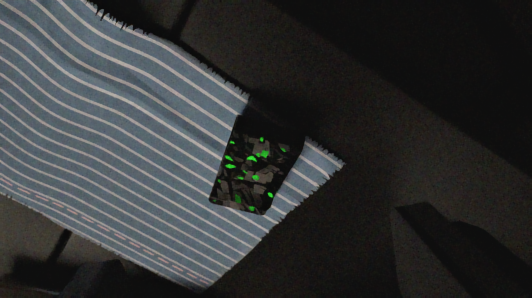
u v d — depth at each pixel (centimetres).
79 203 21.2
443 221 8.1
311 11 15.7
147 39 15.5
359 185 18.8
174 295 25.1
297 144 16.6
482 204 18.7
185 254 22.6
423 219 8.3
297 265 22.4
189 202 20.4
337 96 16.4
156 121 17.8
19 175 20.1
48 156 19.2
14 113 18.1
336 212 19.9
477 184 18.1
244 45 15.6
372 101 16.4
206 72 16.2
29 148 19.0
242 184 18.9
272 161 17.3
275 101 16.8
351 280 22.6
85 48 15.6
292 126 17.4
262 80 16.3
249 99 16.9
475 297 5.9
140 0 15.0
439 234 7.7
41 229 22.9
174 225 21.4
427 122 16.6
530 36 88.9
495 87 93.5
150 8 15.2
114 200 20.8
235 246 21.8
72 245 23.4
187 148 18.5
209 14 15.1
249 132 16.3
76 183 20.4
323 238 21.0
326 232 20.7
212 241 21.8
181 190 20.0
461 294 6.3
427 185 18.4
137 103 17.4
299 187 19.1
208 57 16.0
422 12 88.3
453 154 17.4
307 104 16.7
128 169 19.5
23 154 19.2
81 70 16.2
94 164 19.6
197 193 20.0
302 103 16.7
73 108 17.4
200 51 15.9
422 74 18.0
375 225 20.1
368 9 89.1
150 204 20.7
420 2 87.2
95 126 18.1
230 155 17.3
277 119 17.3
